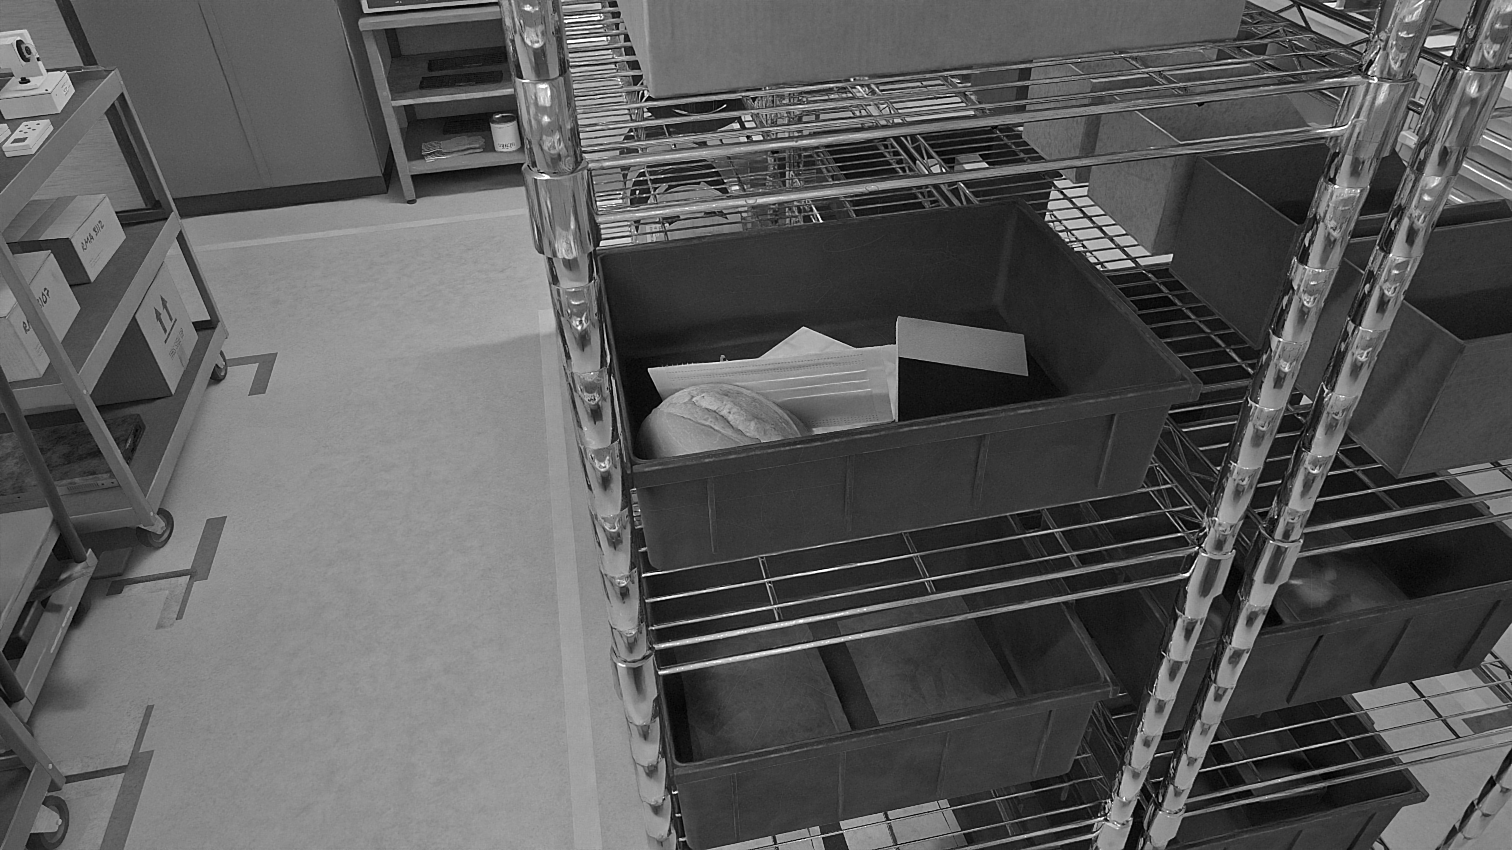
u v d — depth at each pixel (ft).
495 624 7.417
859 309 3.101
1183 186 3.294
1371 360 2.027
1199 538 2.343
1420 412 2.403
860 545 3.693
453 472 8.816
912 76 1.726
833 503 2.286
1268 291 2.877
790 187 3.975
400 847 6.046
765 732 3.233
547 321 10.764
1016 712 2.832
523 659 7.150
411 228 12.625
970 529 3.755
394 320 10.877
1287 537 2.336
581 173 1.456
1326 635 3.100
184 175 12.597
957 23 1.689
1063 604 3.113
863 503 2.307
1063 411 2.215
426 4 11.869
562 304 1.583
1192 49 1.801
